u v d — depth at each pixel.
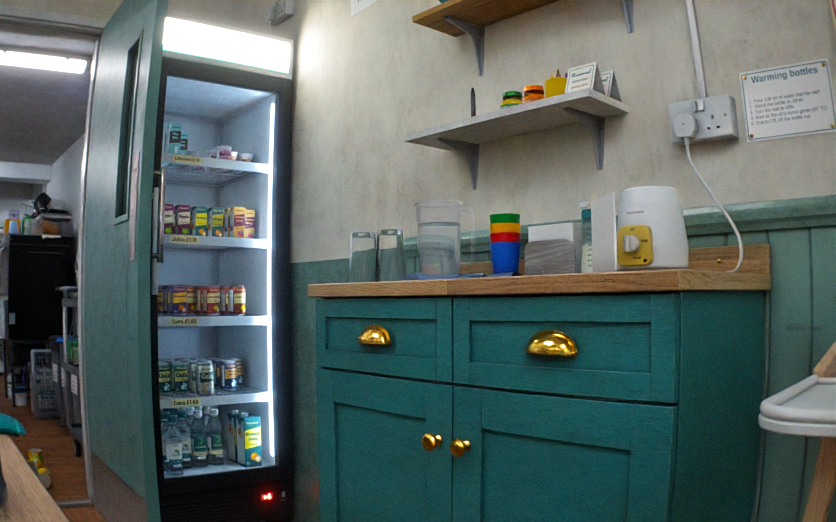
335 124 2.304
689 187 1.326
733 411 1.054
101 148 2.333
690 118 1.256
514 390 1.143
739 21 1.217
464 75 1.839
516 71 1.696
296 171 2.485
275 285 2.429
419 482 1.299
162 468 2.089
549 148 1.615
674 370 0.894
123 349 1.985
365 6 2.199
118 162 2.096
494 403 1.150
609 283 0.971
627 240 1.106
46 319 4.854
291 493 2.471
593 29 1.510
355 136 2.213
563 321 1.048
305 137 2.447
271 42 2.438
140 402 1.844
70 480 2.814
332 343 1.531
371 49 2.165
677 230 1.114
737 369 1.065
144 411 1.849
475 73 1.807
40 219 5.324
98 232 2.297
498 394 1.144
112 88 2.267
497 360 1.159
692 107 1.272
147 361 1.866
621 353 0.972
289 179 2.477
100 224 2.275
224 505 2.248
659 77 1.377
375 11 2.157
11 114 4.399
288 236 2.467
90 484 2.518
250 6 2.867
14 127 4.762
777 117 1.163
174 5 2.808
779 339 1.160
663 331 0.910
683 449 0.913
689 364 0.925
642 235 1.111
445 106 1.894
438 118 1.915
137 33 2.051
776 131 1.166
